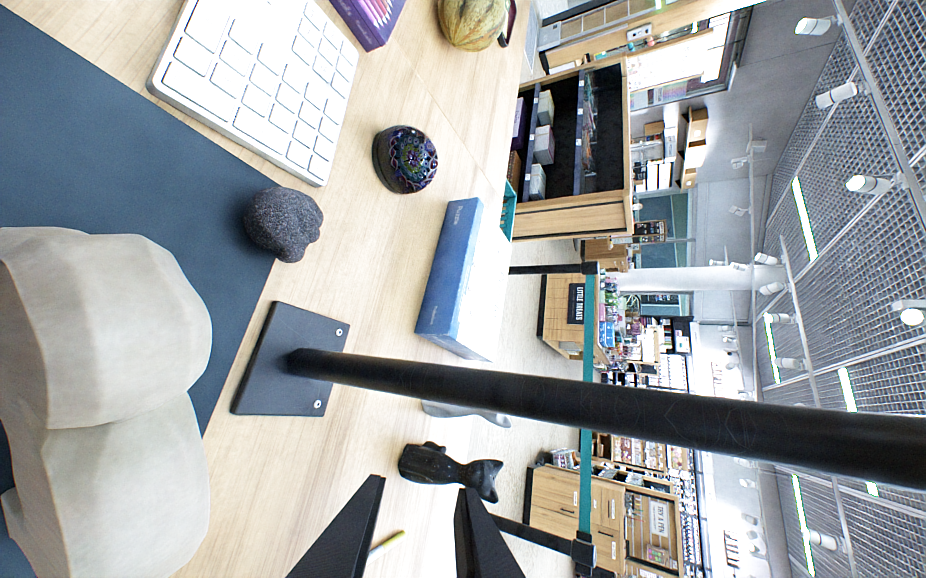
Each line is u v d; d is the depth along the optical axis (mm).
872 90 2574
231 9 222
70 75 163
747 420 125
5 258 87
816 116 4959
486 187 604
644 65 2931
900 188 3377
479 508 101
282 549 250
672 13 3797
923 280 3180
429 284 424
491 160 629
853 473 106
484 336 458
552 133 2215
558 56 4460
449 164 490
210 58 209
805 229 5392
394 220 377
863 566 4253
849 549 3168
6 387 104
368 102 347
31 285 85
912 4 3169
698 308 8649
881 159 3632
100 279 91
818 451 111
